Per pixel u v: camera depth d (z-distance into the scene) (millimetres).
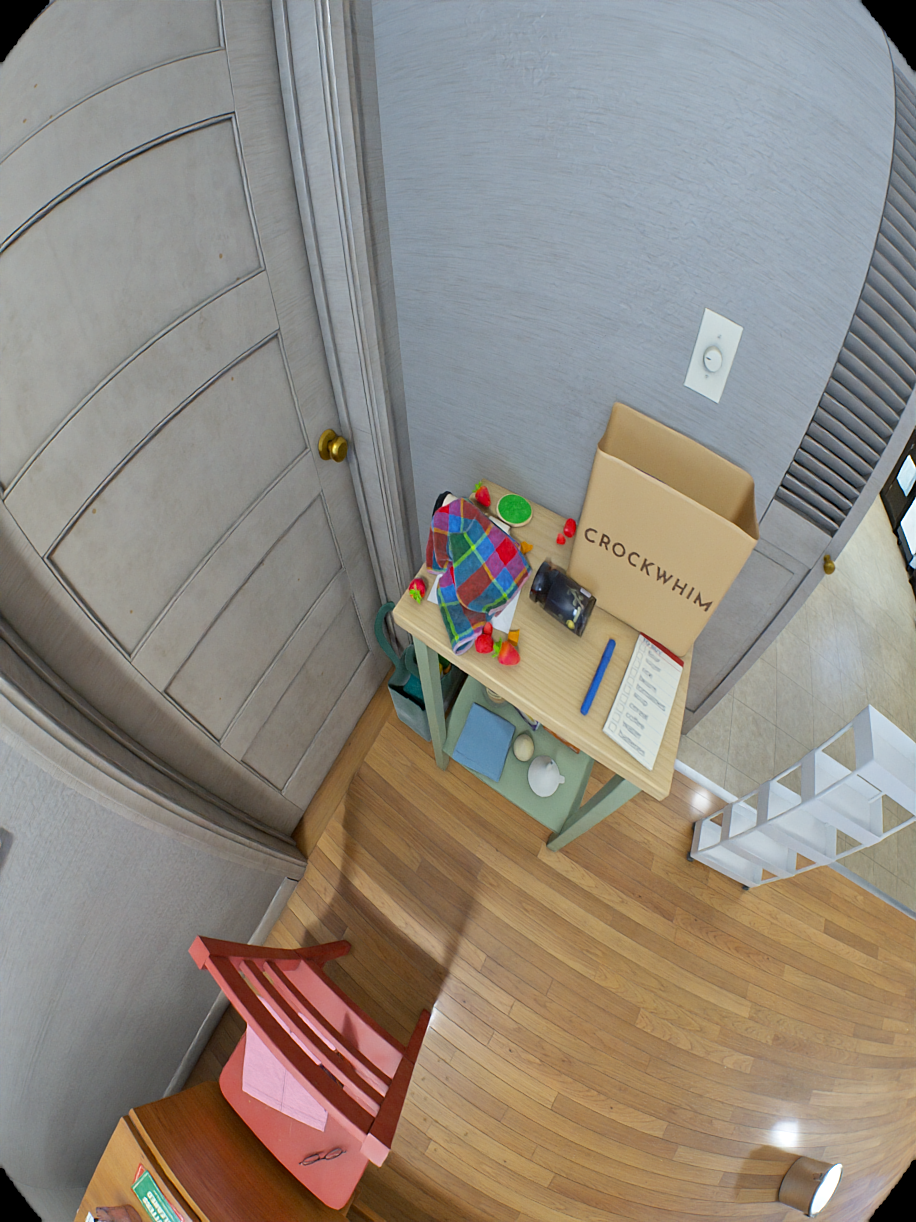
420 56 355
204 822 681
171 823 579
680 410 529
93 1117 316
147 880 549
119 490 434
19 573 292
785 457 443
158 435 471
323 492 895
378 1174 676
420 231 588
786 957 874
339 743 1404
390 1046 623
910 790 366
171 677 630
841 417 463
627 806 1286
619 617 670
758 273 326
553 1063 867
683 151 292
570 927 1093
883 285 256
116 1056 449
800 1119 480
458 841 1265
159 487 504
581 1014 941
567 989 989
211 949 403
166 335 412
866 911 824
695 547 485
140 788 501
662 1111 713
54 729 325
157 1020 606
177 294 405
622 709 582
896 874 833
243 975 981
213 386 534
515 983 1014
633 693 595
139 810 496
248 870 895
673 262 399
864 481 479
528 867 1208
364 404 779
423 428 925
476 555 681
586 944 1058
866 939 759
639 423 571
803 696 1424
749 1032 774
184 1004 714
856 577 1816
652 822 1245
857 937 786
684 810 1250
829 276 252
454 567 687
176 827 593
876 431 417
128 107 178
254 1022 349
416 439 964
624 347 529
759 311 355
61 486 332
